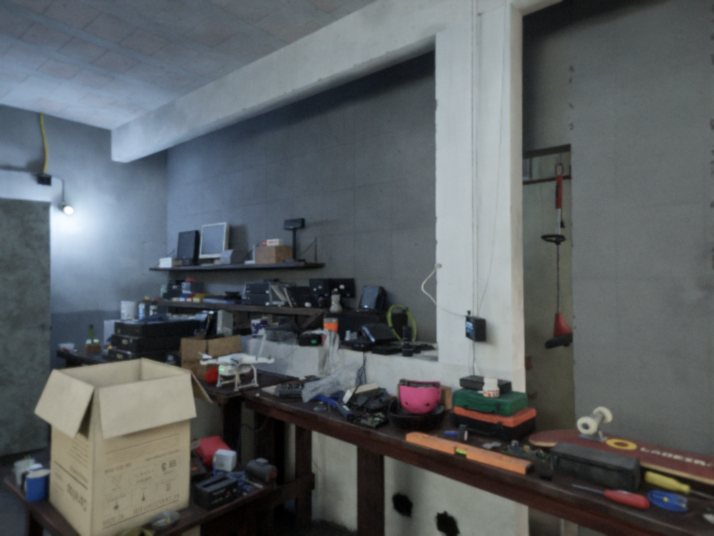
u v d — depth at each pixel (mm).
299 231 3707
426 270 2936
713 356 2019
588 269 2331
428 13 2298
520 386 2065
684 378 2082
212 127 3650
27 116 4142
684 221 2088
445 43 2233
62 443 1749
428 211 2933
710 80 2043
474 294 2115
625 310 2227
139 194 4855
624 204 2236
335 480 2655
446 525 2251
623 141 2244
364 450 1891
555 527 2662
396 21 2422
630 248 2217
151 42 2954
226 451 2123
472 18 2049
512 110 2042
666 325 2124
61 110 4151
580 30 2378
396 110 3106
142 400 1622
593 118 2330
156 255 4979
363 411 2066
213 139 4513
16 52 3120
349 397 2085
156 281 4975
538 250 3868
